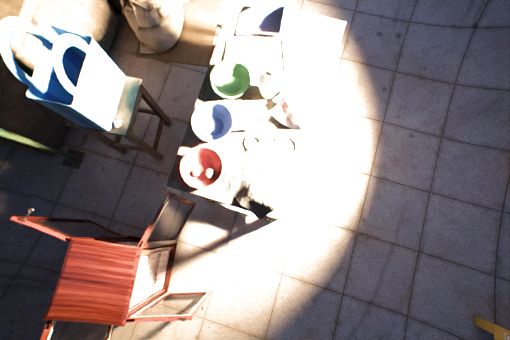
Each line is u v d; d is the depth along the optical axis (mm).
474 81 2045
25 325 1820
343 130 2002
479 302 1790
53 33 1238
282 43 1236
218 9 2194
